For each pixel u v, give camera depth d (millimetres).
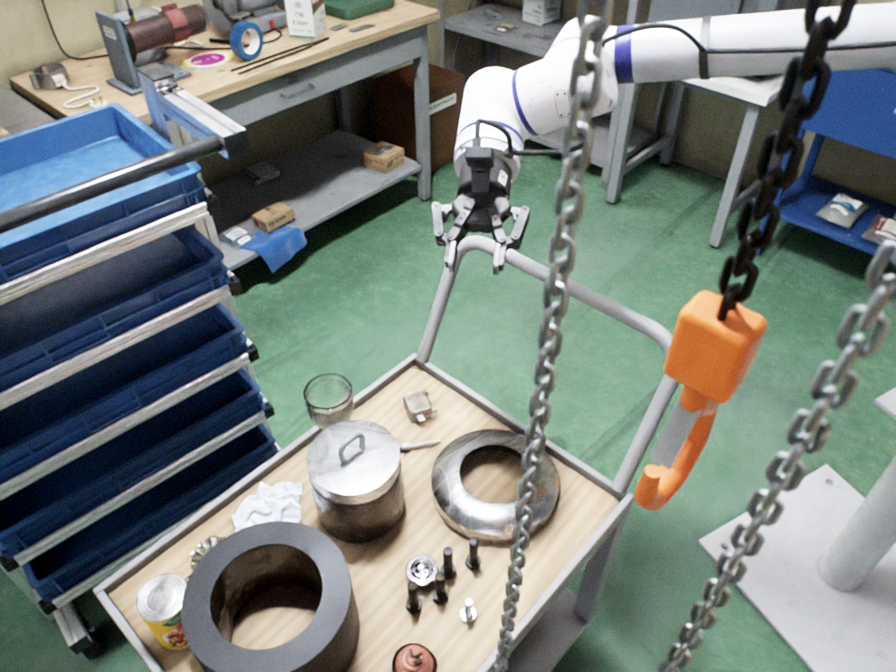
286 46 2288
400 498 1144
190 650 1010
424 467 1266
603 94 910
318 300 2605
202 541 1133
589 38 273
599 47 280
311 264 2777
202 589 948
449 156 3381
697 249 2847
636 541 1832
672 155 3364
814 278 2698
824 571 1712
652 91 3308
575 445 2080
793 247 2859
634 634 1641
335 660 937
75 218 1037
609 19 265
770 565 1755
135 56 1965
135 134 1316
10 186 1240
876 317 245
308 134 3220
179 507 1538
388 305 2580
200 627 907
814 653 1579
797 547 1793
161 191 1125
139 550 1490
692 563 1780
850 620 1637
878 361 2341
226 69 2139
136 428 1516
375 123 3296
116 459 1451
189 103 1151
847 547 1614
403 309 2562
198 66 2157
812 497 1910
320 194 2823
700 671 1570
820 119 2353
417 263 2778
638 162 3112
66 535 1325
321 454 1100
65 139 1321
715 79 2448
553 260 353
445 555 1057
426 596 1077
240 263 2482
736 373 381
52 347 1128
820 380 278
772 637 1626
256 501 1204
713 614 408
